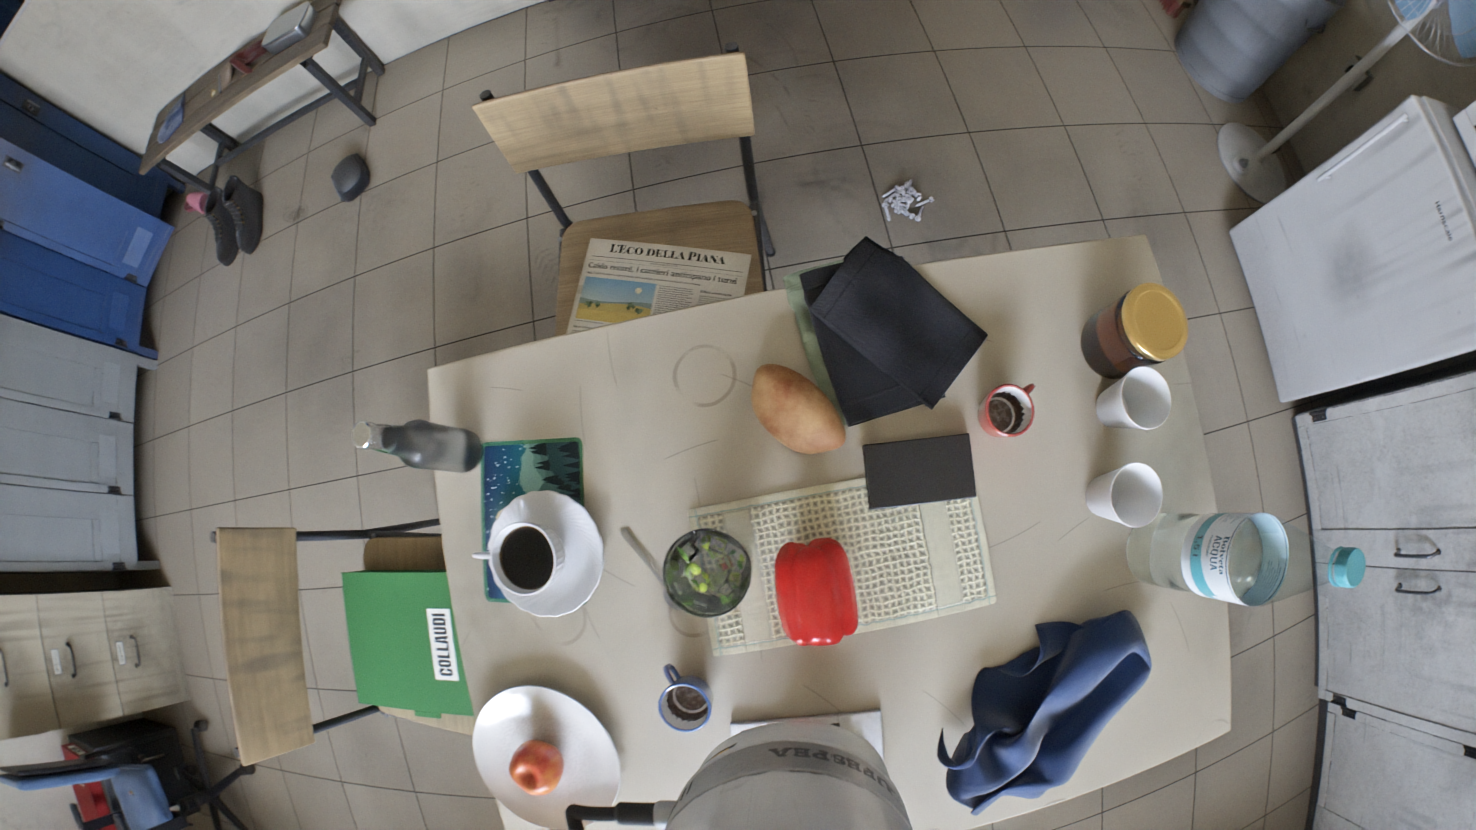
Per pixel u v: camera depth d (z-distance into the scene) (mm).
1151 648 565
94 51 940
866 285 641
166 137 1324
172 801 1270
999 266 653
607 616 638
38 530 992
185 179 1512
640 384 674
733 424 657
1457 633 566
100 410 1362
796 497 635
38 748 850
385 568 986
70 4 699
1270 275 1177
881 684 597
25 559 908
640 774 606
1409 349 725
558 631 641
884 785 143
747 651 615
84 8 760
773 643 614
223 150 1703
